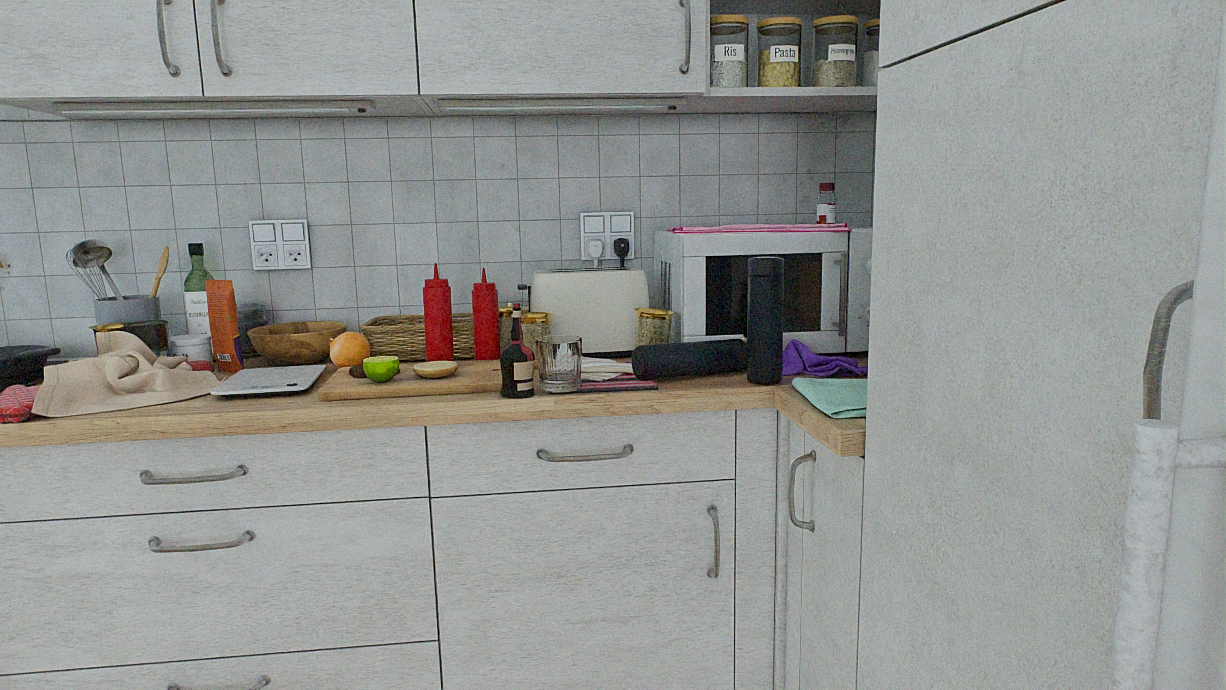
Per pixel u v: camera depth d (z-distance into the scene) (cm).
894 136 102.3
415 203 190.3
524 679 151.9
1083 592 70.8
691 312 161.8
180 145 182.1
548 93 156.4
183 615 142.2
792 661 151.3
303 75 150.7
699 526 150.7
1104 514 67.8
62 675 141.6
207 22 147.3
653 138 194.1
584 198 194.6
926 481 97.8
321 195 187.5
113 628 141.2
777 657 155.6
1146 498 46.4
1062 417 72.6
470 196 191.4
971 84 84.7
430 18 151.5
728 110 190.2
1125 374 64.8
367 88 152.4
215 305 163.6
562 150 192.1
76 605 139.8
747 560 153.1
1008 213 79.3
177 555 140.3
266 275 189.1
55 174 180.2
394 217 190.2
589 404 140.3
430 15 151.5
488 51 153.7
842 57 169.5
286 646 145.4
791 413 134.7
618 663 153.6
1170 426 45.8
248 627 144.0
